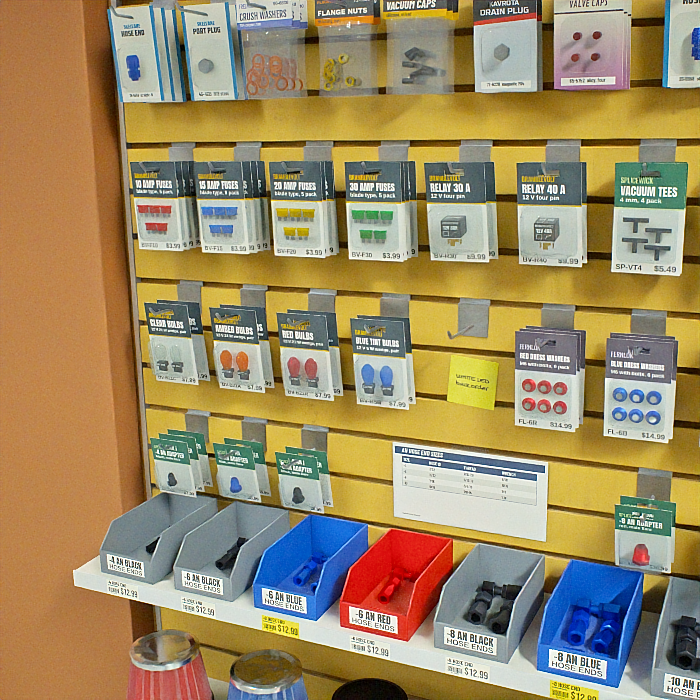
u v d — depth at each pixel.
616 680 1.211
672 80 1.193
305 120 1.463
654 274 1.294
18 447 1.807
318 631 1.376
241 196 1.448
